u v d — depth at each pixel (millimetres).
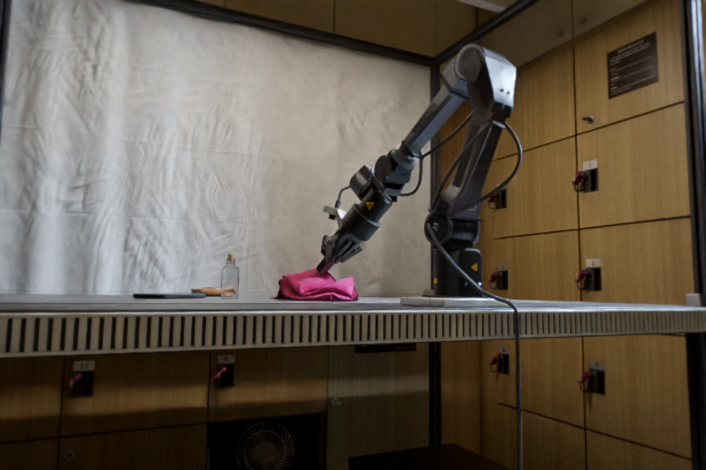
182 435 1771
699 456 1101
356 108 2005
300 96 1899
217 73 1782
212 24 1792
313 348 2001
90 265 1554
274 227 1830
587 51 1883
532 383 2029
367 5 2240
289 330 679
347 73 2000
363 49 1997
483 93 861
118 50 1646
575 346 1858
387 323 741
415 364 2191
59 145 1552
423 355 2212
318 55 1955
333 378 2026
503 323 831
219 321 642
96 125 1592
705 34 1509
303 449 2178
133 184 1634
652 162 1636
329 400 2011
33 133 1519
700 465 1098
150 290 1626
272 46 1877
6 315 548
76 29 1603
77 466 1630
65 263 1542
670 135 1589
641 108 1680
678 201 1555
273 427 2102
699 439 1103
